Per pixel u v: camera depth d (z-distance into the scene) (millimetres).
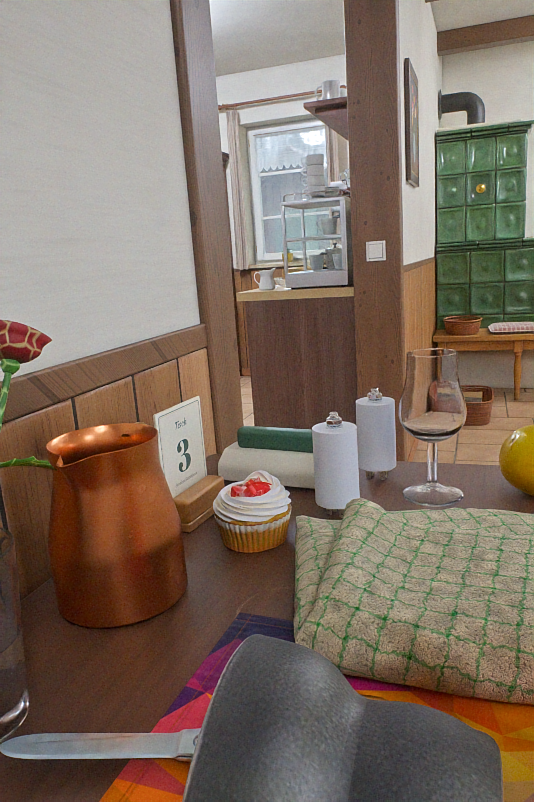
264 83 5030
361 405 621
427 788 192
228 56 4651
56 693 353
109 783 288
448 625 335
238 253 5362
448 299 4500
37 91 487
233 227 5407
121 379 598
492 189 4304
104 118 573
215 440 806
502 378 4516
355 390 2868
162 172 678
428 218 3946
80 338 543
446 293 4495
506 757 285
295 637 371
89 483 392
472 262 4379
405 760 199
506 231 4347
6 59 455
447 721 216
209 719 206
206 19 752
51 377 496
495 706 317
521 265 4286
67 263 525
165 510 425
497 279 4354
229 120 5096
